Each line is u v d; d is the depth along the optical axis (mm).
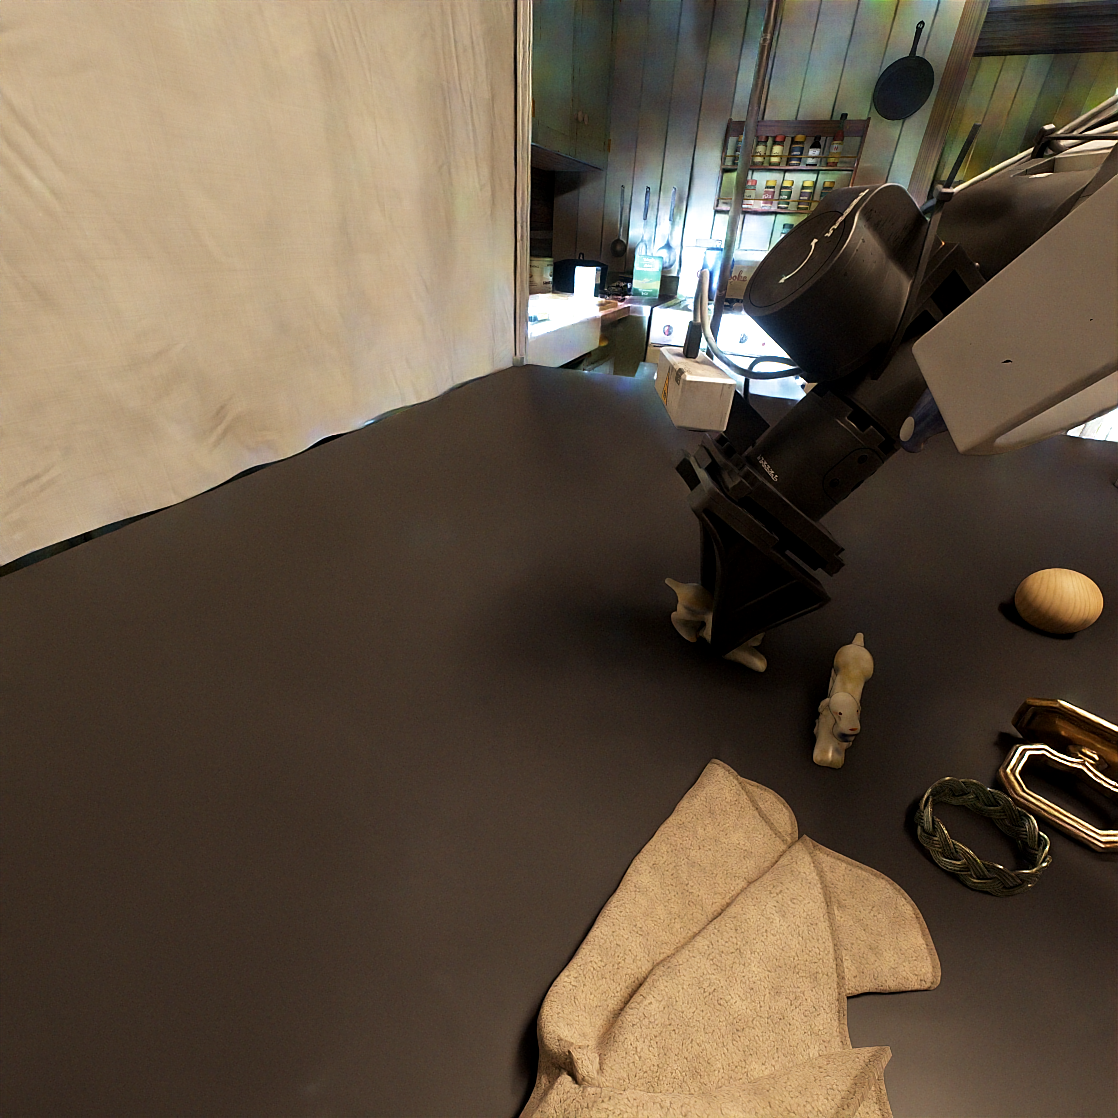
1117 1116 183
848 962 210
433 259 827
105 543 466
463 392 940
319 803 268
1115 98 276
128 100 431
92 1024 192
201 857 243
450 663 358
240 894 231
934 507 611
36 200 395
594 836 260
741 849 252
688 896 233
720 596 329
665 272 2708
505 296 1073
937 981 211
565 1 1819
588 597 430
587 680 350
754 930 204
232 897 230
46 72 381
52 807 260
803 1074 174
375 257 730
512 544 496
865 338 247
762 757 304
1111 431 1950
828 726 306
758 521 295
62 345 431
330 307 664
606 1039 177
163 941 215
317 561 457
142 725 304
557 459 686
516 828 262
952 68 2028
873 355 254
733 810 262
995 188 262
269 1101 177
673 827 252
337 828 258
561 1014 184
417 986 206
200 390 537
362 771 285
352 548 477
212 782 275
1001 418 151
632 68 2381
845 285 232
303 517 523
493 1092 181
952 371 163
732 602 336
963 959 222
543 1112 160
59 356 432
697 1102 161
